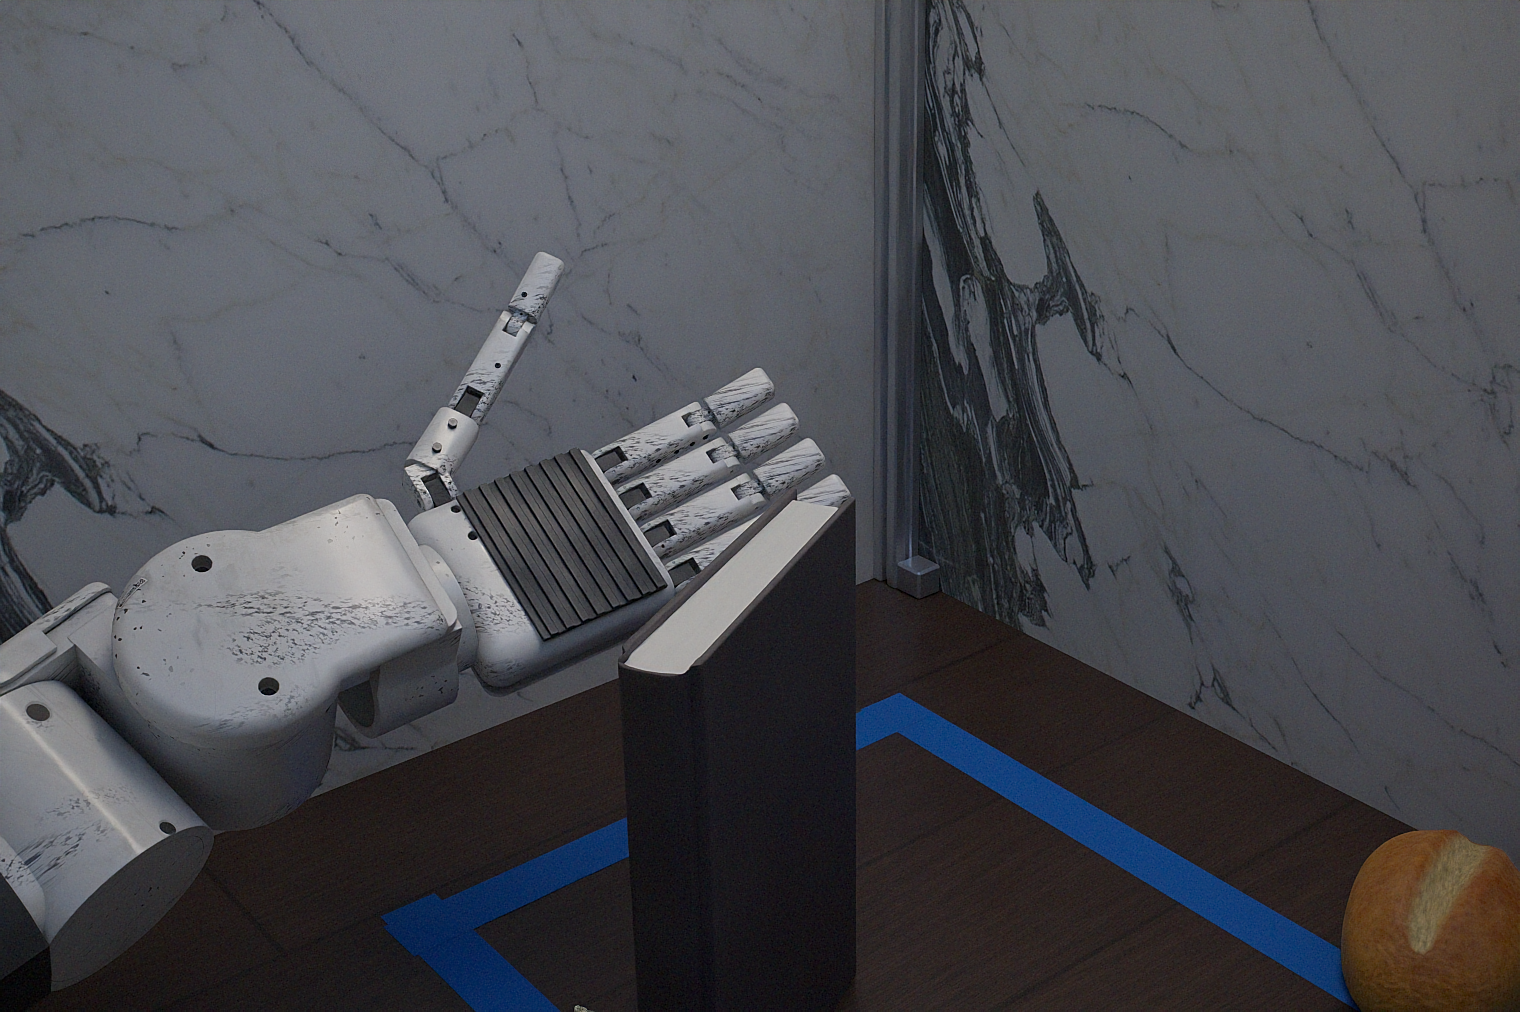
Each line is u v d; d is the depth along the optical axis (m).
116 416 0.830
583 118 0.931
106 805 0.648
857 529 1.141
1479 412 0.821
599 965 0.830
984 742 0.988
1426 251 0.820
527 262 0.937
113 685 0.678
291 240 0.855
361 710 0.758
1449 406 0.832
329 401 0.893
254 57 0.818
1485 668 0.854
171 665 0.660
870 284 1.085
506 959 0.835
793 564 0.679
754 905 0.692
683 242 0.993
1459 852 0.808
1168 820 0.921
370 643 0.682
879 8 1.020
